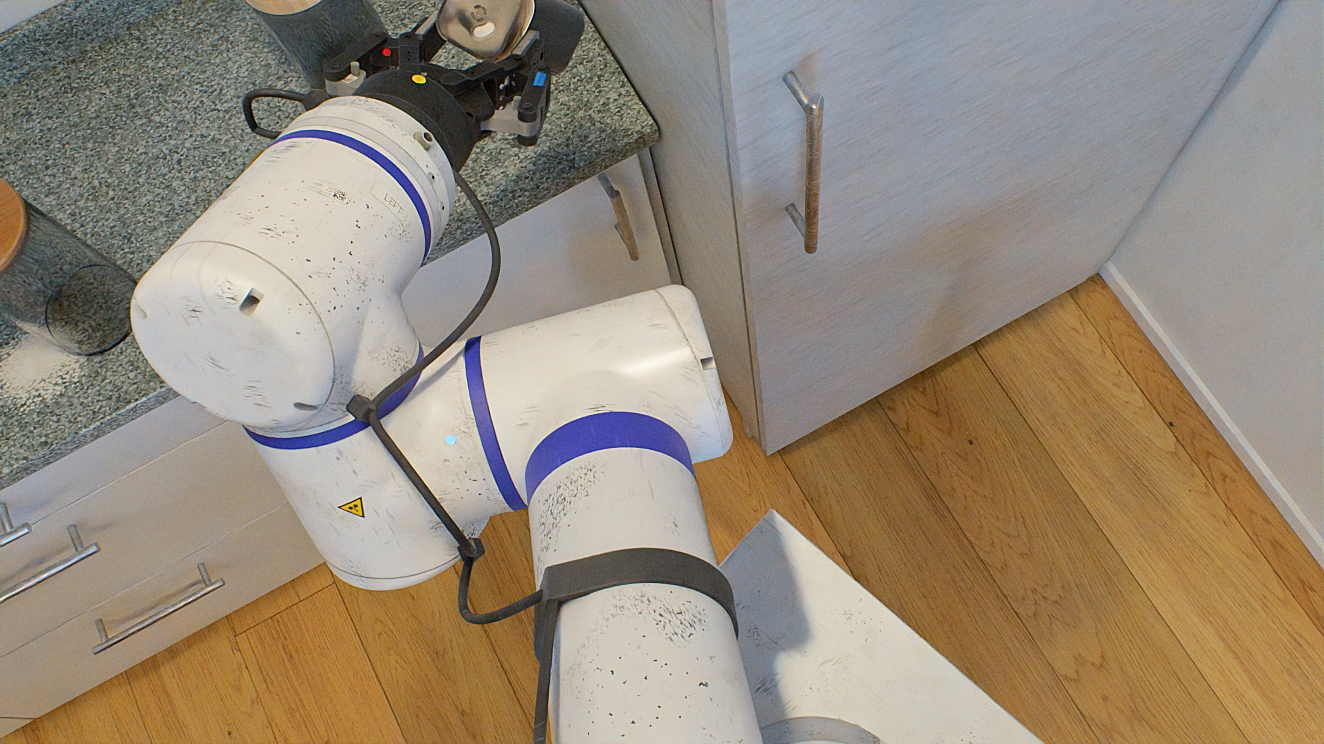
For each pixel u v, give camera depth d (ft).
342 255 1.827
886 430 6.540
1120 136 4.461
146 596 5.481
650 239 4.822
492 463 2.008
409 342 1.994
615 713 1.511
